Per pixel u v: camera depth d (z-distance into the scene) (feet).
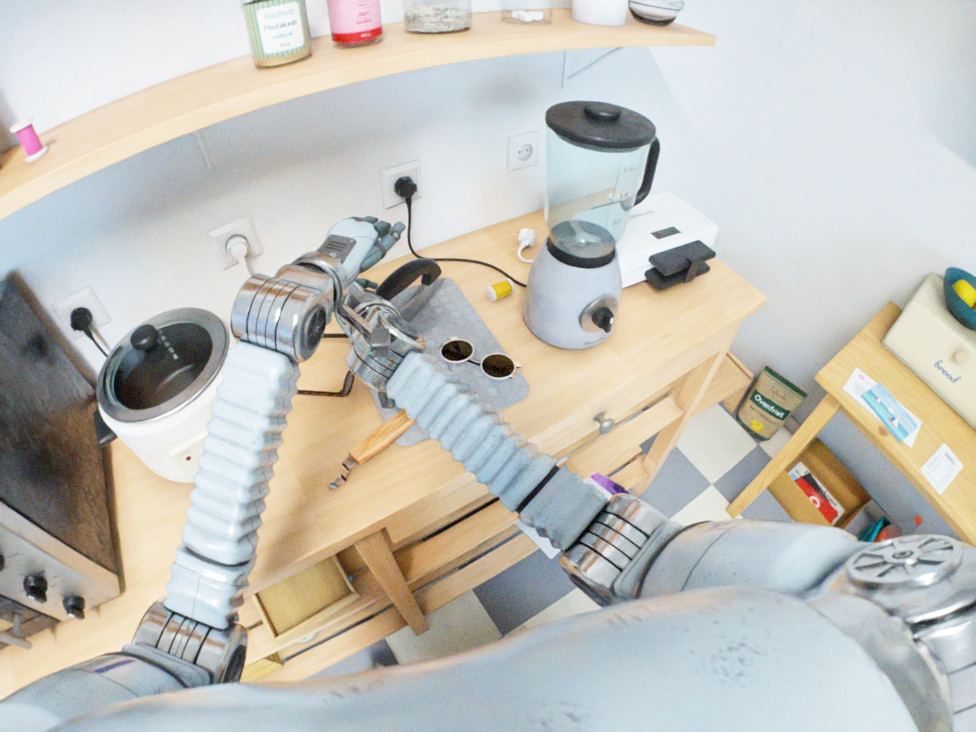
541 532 1.462
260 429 1.220
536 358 2.608
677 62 3.210
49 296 1.948
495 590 4.596
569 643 0.390
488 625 4.367
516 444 1.493
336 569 3.112
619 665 0.341
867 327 3.571
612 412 2.786
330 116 2.272
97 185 1.788
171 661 0.948
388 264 3.134
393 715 0.323
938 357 2.961
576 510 1.388
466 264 3.128
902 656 0.365
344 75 1.500
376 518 2.023
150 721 0.314
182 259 2.327
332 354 2.625
